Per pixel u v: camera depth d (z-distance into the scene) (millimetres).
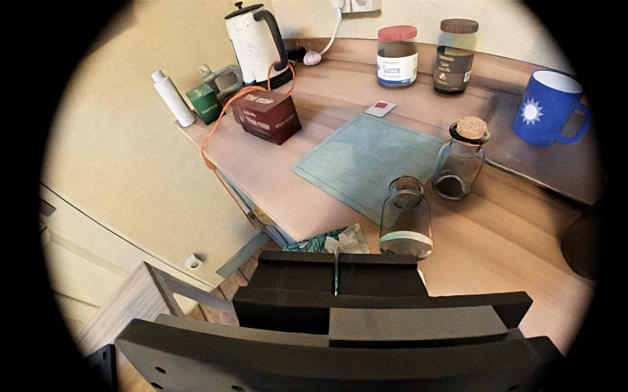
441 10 375
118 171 600
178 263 936
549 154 267
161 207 766
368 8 441
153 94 576
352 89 503
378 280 61
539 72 251
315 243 192
